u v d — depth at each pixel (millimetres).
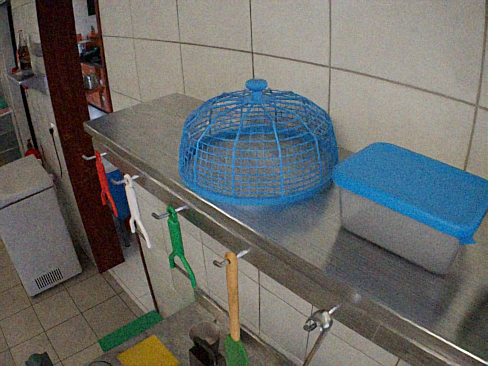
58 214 2386
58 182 2743
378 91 543
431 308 317
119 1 1042
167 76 980
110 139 717
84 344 2109
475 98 425
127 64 1136
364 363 782
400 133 539
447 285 339
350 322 364
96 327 2240
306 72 636
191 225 1182
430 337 293
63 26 1936
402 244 405
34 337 2123
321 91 628
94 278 2655
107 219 2600
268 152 628
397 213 457
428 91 479
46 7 1820
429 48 451
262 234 441
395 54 496
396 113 532
